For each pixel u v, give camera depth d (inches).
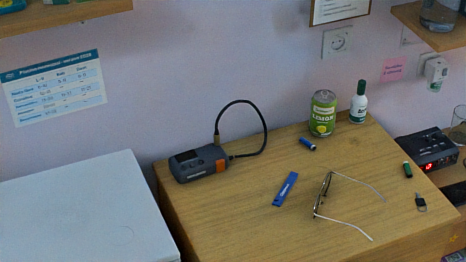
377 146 65.82
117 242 50.69
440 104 77.36
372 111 73.22
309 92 67.54
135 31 55.13
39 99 55.37
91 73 55.89
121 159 57.97
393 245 57.57
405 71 71.36
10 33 41.76
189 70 59.86
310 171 63.08
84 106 57.67
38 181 55.80
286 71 64.55
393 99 73.40
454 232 68.08
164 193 63.67
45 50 52.83
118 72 56.97
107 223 52.20
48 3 43.24
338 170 63.17
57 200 54.10
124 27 54.48
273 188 61.34
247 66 62.24
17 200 54.05
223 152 62.63
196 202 59.97
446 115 79.15
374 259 57.74
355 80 69.12
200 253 55.42
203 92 62.08
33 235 51.14
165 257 49.65
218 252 55.51
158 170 63.19
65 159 60.45
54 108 56.54
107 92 57.78
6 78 52.88
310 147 65.10
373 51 67.56
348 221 58.14
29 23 41.88
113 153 58.58
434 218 58.31
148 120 61.53
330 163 63.93
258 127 67.73
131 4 44.03
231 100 64.06
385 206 59.51
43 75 54.12
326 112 64.45
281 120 68.42
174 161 61.64
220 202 59.97
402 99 74.02
